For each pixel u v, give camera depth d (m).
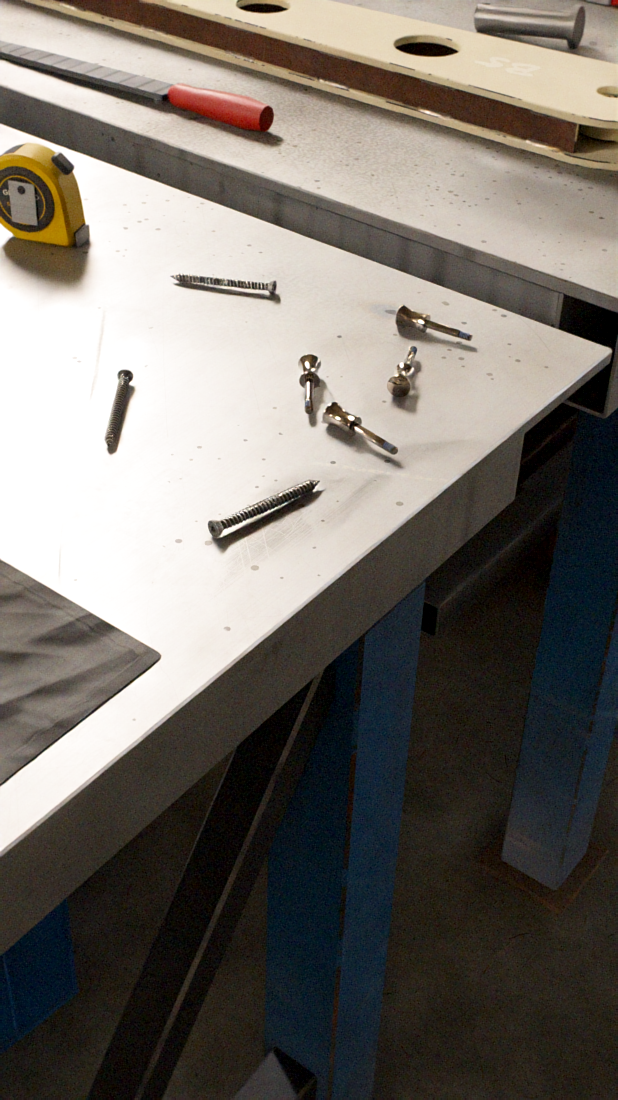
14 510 0.815
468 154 1.270
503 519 2.064
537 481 2.146
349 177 1.219
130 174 1.207
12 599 0.749
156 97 1.330
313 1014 1.217
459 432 0.898
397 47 1.448
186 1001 0.981
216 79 1.403
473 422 0.908
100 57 1.443
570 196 1.202
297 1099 1.249
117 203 1.159
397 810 1.120
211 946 0.979
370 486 0.846
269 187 1.217
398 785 1.100
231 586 0.766
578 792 1.580
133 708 0.688
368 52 1.346
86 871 0.759
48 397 0.914
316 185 1.202
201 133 1.288
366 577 0.902
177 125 1.301
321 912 1.130
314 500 0.833
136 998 0.989
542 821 1.636
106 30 1.513
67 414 0.899
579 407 1.172
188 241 1.106
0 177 1.066
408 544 0.935
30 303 1.016
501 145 1.290
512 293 1.160
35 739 0.668
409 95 1.334
